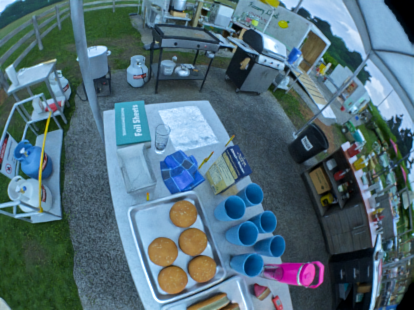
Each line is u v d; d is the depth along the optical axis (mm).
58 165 1354
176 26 1626
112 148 617
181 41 1465
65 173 1361
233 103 2392
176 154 657
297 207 1704
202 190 608
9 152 869
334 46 30839
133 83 2017
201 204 555
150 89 2161
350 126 3264
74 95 1872
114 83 2109
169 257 427
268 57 1854
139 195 552
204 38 1560
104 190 1382
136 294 1000
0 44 912
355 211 1036
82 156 1487
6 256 747
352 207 1088
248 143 2024
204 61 2992
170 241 458
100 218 1255
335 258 1263
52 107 1419
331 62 11483
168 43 1451
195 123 767
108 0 4350
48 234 1050
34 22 1691
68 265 977
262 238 553
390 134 5064
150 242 481
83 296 869
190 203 529
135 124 621
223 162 501
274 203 1666
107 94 1904
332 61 12042
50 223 1103
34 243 957
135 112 652
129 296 978
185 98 2197
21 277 719
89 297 880
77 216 1209
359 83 4203
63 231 1110
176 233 512
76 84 1953
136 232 478
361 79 33101
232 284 447
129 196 543
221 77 2755
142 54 2705
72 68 2193
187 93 2267
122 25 3725
